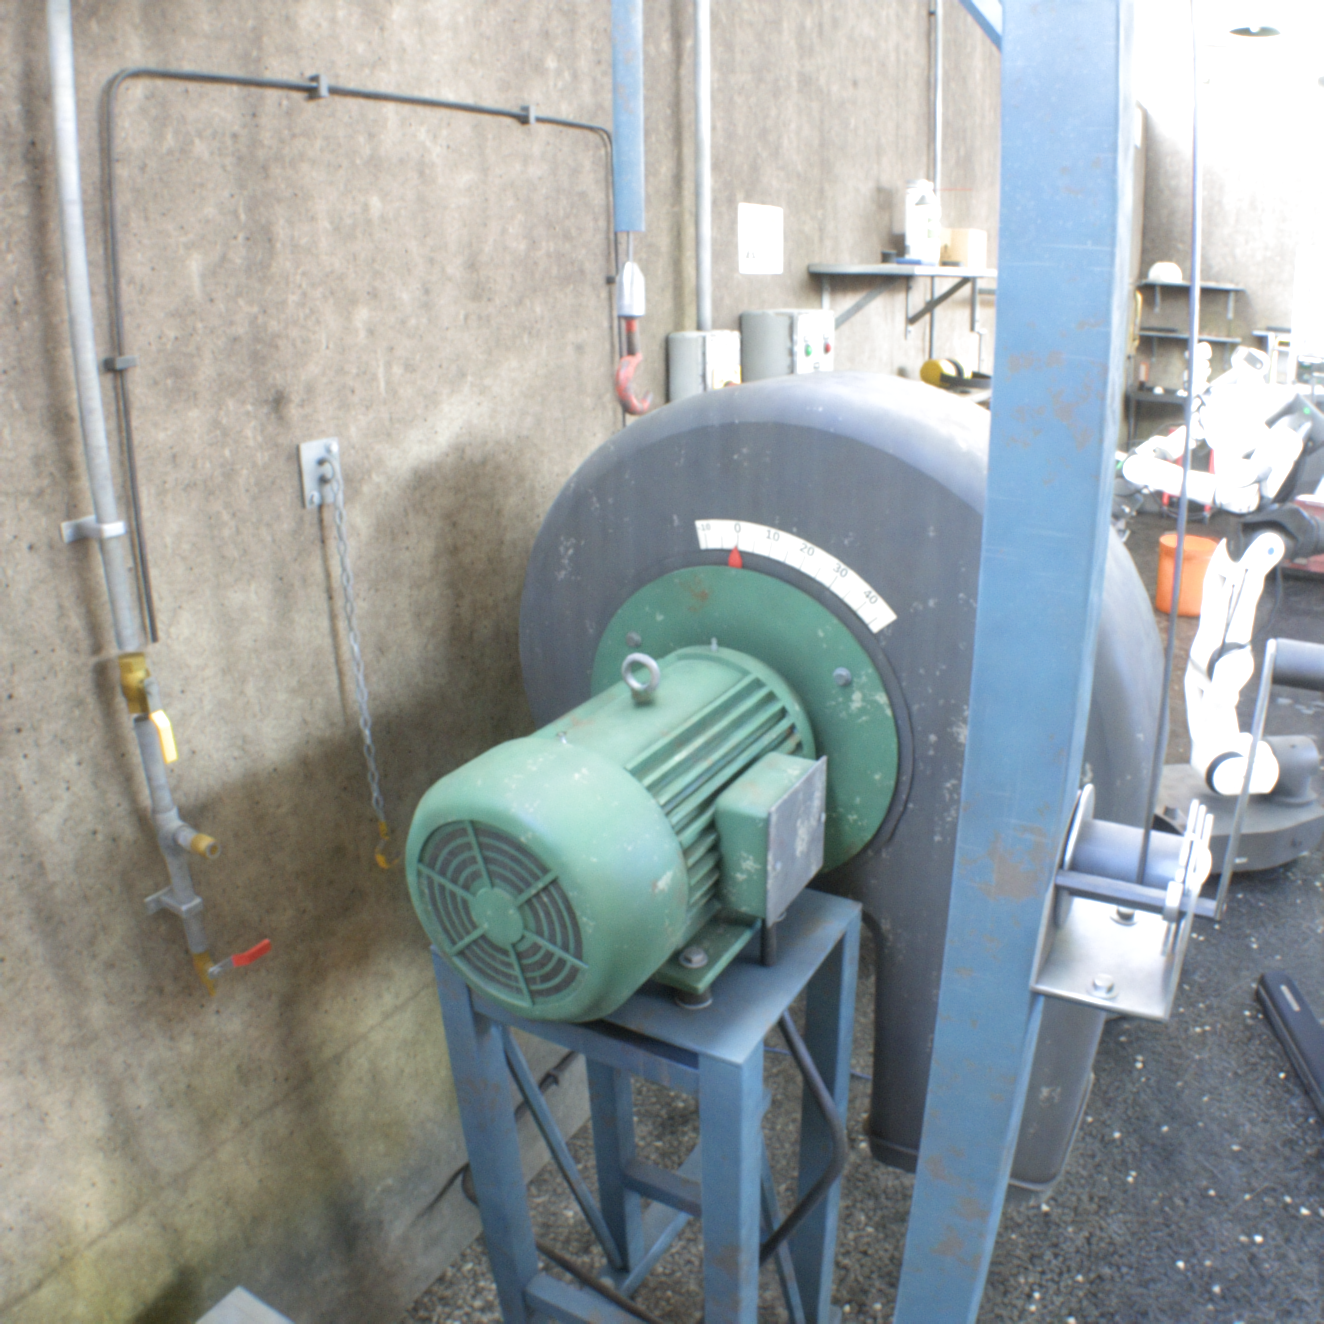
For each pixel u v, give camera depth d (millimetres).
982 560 655
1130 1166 1925
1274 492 2383
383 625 1395
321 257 1192
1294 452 2387
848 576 1209
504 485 1575
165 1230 1151
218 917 1202
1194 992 2441
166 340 1027
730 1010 1074
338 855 1376
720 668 1225
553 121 1519
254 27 1030
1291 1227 1726
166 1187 1151
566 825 897
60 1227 1013
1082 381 592
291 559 1236
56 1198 1008
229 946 1221
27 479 914
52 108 821
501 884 937
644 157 1748
